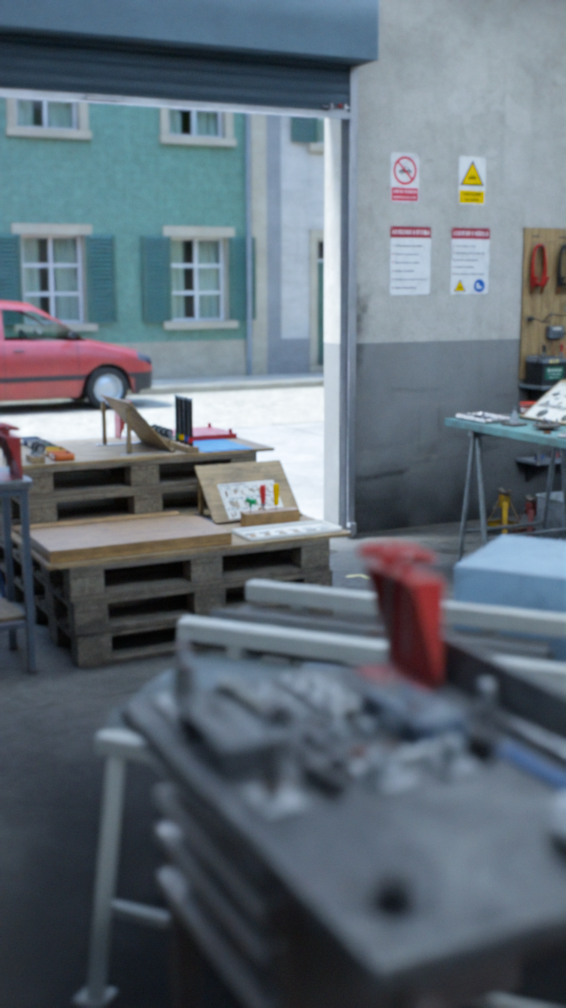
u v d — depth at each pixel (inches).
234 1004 98.41
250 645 113.35
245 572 197.79
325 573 202.31
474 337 290.87
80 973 102.90
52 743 154.99
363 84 265.26
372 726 66.34
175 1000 74.49
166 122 725.42
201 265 759.13
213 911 66.55
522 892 49.17
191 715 64.35
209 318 768.00
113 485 218.42
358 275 273.14
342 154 265.66
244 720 63.04
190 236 746.08
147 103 238.52
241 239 760.18
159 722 68.55
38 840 127.78
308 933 58.20
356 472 282.14
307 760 63.00
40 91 228.52
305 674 75.99
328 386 280.90
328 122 269.57
